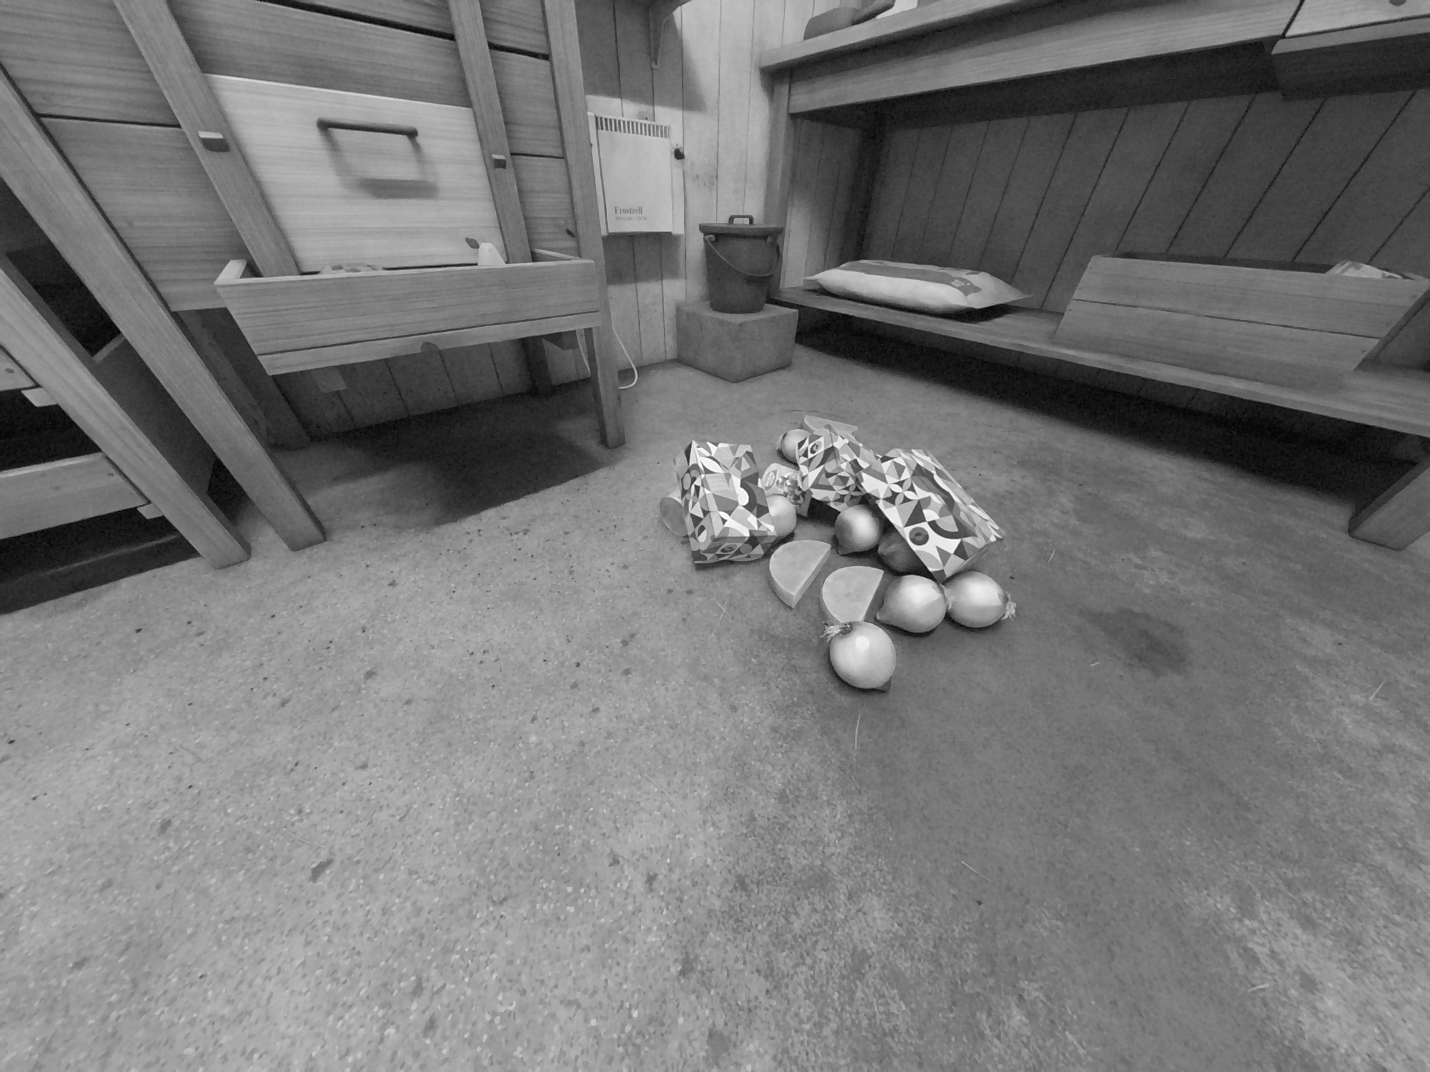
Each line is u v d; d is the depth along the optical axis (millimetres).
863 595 590
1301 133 970
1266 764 446
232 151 455
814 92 1207
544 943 328
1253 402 1175
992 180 1416
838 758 443
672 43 1101
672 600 614
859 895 355
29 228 517
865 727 470
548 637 558
